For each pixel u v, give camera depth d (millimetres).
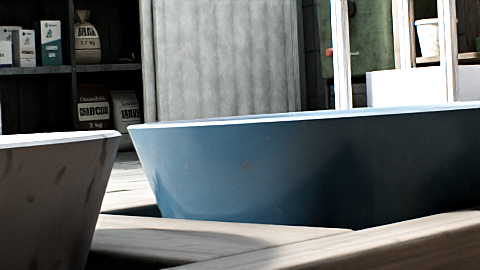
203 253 239
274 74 4976
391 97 3342
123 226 308
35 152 193
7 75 5360
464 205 300
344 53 3390
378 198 290
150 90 4536
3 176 188
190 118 4641
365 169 287
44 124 5819
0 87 5684
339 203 291
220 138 296
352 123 282
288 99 5031
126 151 5899
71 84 5565
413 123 284
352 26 4297
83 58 5714
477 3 4294
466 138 291
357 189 289
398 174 288
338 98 3404
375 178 288
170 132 308
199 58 4684
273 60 4974
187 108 4636
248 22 4873
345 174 288
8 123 5714
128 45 6193
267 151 290
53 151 198
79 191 212
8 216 192
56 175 201
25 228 197
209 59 4717
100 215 346
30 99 5807
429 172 290
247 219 302
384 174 288
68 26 5562
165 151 315
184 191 315
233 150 295
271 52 4971
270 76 4964
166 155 315
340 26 3382
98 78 6108
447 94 3101
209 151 300
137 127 328
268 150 290
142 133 323
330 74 4416
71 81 5564
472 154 294
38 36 5486
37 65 5507
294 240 252
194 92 4658
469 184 298
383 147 285
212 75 4727
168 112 4566
